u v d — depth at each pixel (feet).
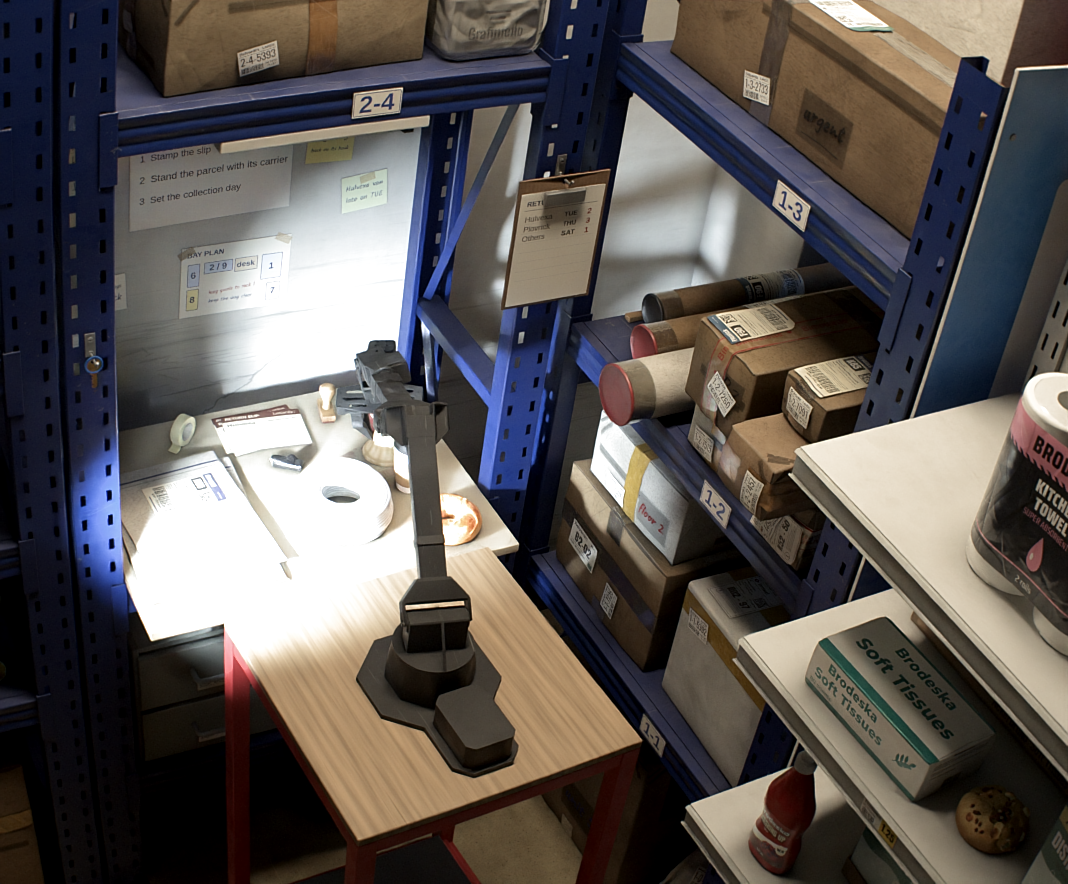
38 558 7.979
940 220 6.254
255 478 9.185
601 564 9.632
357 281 9.947
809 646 6.727
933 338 6.476
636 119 10.241
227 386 9.937
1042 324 6.737
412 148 9.540
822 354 7.719
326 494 9.034
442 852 9.686
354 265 9.861
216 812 10.661
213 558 8.524
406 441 7.767
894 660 6.379
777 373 7.572
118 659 8.685
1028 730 5.214
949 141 6.207
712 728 8.897
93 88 6.589
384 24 7.326
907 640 6.485
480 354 9.473
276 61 7.115
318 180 9.349
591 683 8.083
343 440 9.576
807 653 6.691
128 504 8.764
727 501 8.051
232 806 8.861
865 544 5.856
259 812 10.724
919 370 6.563
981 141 5.946
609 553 9.520
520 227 8.150
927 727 6.092
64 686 8.603
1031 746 6.325
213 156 8.886
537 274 8.400
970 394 6.773
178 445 9.279
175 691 9.156
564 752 7.684
